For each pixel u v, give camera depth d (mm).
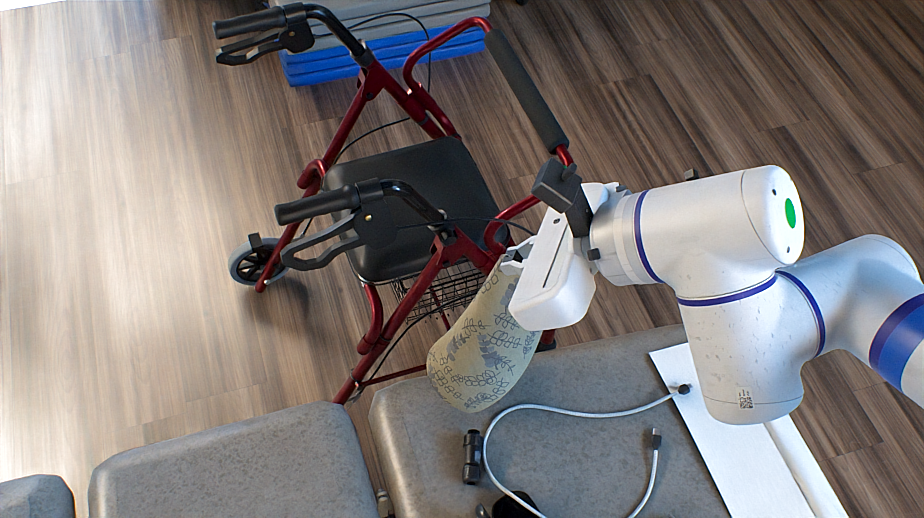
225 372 2021
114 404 1967
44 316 2094
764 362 884
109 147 2409
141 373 2014
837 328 908
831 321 904
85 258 2194
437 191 1710
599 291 2179
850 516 1865
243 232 2254
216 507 1200
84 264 2184
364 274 1621
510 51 1611
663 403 1310
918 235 2309
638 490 1230
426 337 2090
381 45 2536
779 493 1232
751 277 872
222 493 1212
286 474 1231
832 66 2680
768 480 1243
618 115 2534
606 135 2487
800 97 2598
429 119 1858
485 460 1244
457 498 1218
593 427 1284
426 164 1749
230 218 2279
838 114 2561
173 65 2603
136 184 2336
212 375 2016
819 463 1932
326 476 1232
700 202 870
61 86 2540
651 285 2194
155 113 2488
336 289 2161
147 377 2008
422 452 1257
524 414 1293
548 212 1058
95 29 2685
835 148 2482
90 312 2104
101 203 2296
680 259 890
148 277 2167
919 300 871
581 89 2592
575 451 1261
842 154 2470
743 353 884
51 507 1206
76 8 2739
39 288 2139
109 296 2132
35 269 2171
